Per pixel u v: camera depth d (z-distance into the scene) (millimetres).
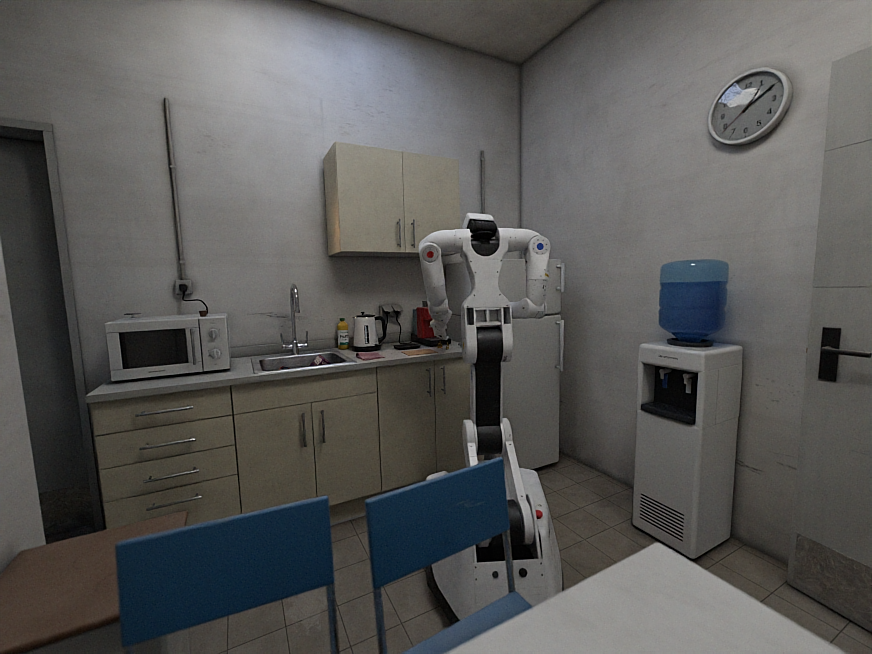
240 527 797
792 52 1562
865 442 1344
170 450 1643
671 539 1802
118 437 1556
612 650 579
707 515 1740
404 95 2567
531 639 600
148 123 1959
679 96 1961
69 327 1879
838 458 1414
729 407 1745
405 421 2149
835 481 1426
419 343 2598
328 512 864
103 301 1940
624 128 2243
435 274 1624
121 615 718
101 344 1951
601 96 2363
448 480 947
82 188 1865
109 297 1949
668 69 1999
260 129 2194
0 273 1036
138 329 1671
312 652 1350
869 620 1361
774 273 1668
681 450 1731
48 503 2028
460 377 2292
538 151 2872
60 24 1778
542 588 1347
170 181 2023
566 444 2836
